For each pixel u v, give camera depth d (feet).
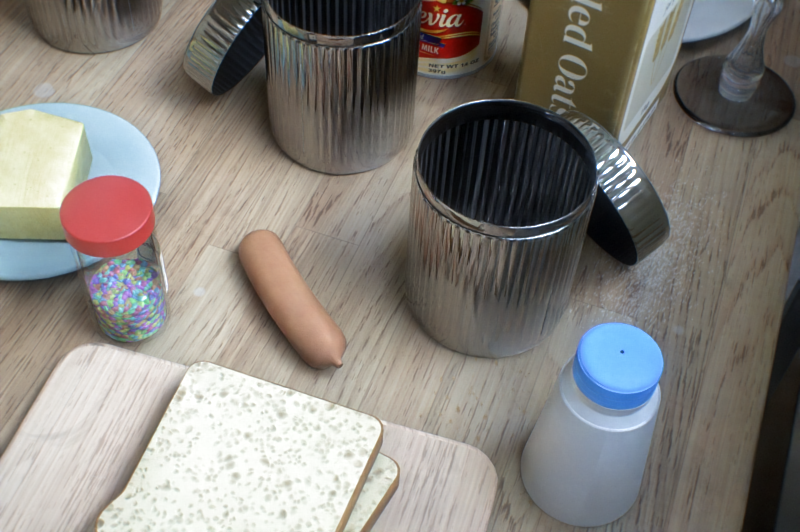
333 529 1.627
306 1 2.286
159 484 1.662
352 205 2.235
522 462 1.849
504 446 1.894
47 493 1.742
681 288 2.126
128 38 2.496
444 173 2.020
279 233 2.181
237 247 2.155
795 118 2.442
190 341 2.011
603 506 1.756
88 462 1.779
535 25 2.073
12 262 2.059
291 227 2.192
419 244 1.880
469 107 1.913
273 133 2.318
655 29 2.034
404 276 2.123
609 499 1.744
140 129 2.353
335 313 2.062
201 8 2.618
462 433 1.907
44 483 1.753
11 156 2.101
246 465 1.688
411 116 2.290
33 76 2.448
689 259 2.173
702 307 2.099
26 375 1.953
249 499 1.653
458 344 1.983
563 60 2.093
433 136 1.904
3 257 2.071
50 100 2.401
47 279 2.090
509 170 2.048
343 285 2.104
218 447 1.705
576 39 2.043
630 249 2.137
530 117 1.932
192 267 2.120
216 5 2.179
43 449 1.791
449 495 1.763
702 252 2.186
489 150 2.015
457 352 2.015
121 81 2.447
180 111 2.392
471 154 2.014
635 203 1.921
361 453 1.707
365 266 2.135
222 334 2.023
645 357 1.582
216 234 2.175
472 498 1.760
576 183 1.948
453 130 1.946
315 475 1.681
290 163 2.304
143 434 1.815
